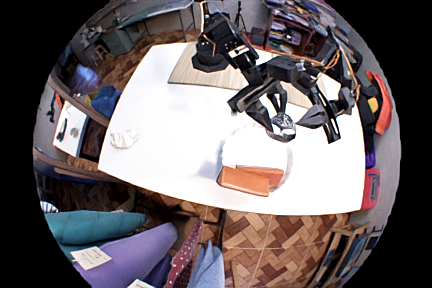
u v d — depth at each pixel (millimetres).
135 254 203
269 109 600
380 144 685
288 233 1112
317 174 530
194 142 572
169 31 1820
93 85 1623
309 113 281
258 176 461
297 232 1107
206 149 565
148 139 580
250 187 426
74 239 117
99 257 107
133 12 1085
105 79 1617
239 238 1126
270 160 543
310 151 554
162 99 622
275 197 518
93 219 239
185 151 565
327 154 549
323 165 538
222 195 526
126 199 1213
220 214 1183
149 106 617
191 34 1745
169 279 217
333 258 824
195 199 524
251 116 293
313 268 947
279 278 971
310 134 572
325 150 553
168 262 401
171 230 463
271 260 1049
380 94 363
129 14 1096
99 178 734
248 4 1127
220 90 624
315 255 1005
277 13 874
